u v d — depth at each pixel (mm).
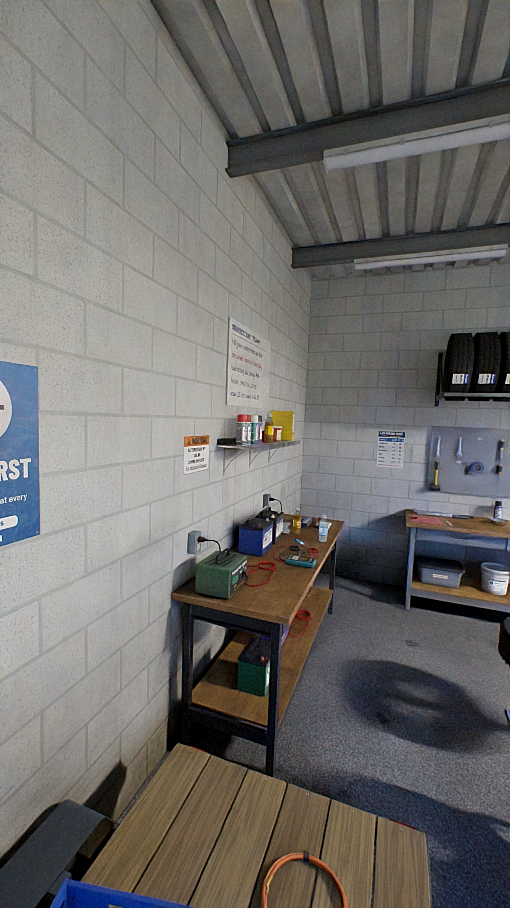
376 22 1621
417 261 3365
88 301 1409
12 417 1161
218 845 1307
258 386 3094
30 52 1139
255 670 2256
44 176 1209
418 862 1279
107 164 1450
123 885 1186
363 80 1878
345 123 2115
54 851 1227
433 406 4201
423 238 3358
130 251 1601
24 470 1211
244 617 2002
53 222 1250
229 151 2351
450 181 2625
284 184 2742
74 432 1389
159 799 1456
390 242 3450
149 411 1795
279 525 3026
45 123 1200
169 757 1637
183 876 1215
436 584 3908
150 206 1702
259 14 1617
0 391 1121
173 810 1418
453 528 3627
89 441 1460
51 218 1242
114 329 1544
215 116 2157
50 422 1291
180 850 1288
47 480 1295
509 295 3890
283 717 2173
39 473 1265
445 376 3997
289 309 3799
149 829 1349
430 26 1611
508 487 3994
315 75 1852
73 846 1244
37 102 1170
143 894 1166
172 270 1892
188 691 2145
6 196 1101
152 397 1810
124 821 1373
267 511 3099
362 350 4411
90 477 1477
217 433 2482
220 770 1586
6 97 1082
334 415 4573
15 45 1096
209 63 1811
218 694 2256
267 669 2256
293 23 1614
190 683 2160
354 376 4462
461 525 3726
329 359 4545
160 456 1903
